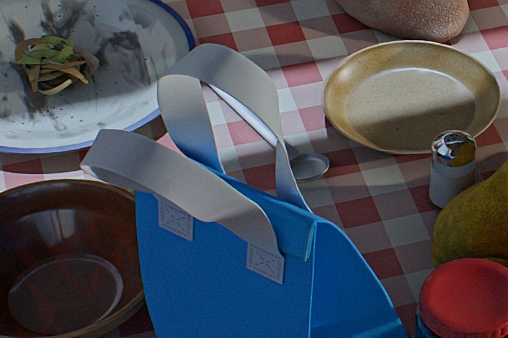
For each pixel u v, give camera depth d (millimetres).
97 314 980
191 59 670
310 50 1194
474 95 1153
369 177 1090
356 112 1136
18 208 997
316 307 861
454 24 1201
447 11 1207
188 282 806
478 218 931
